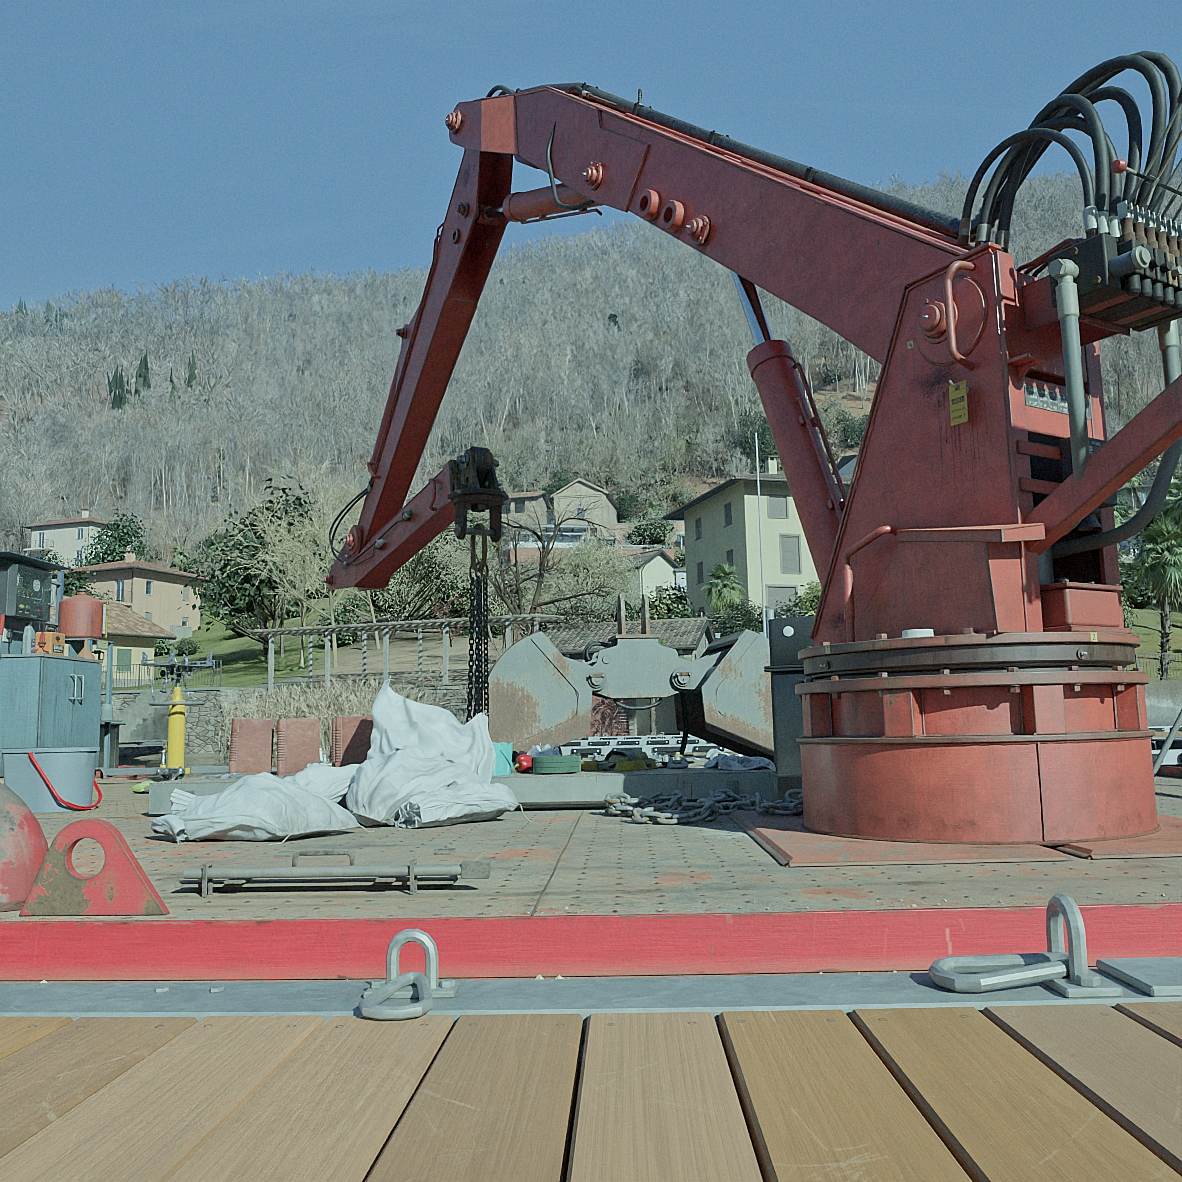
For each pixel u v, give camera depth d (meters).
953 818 2.478
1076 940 1.207
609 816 3.636
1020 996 1.186
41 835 2.010
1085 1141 0.780
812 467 3.446
